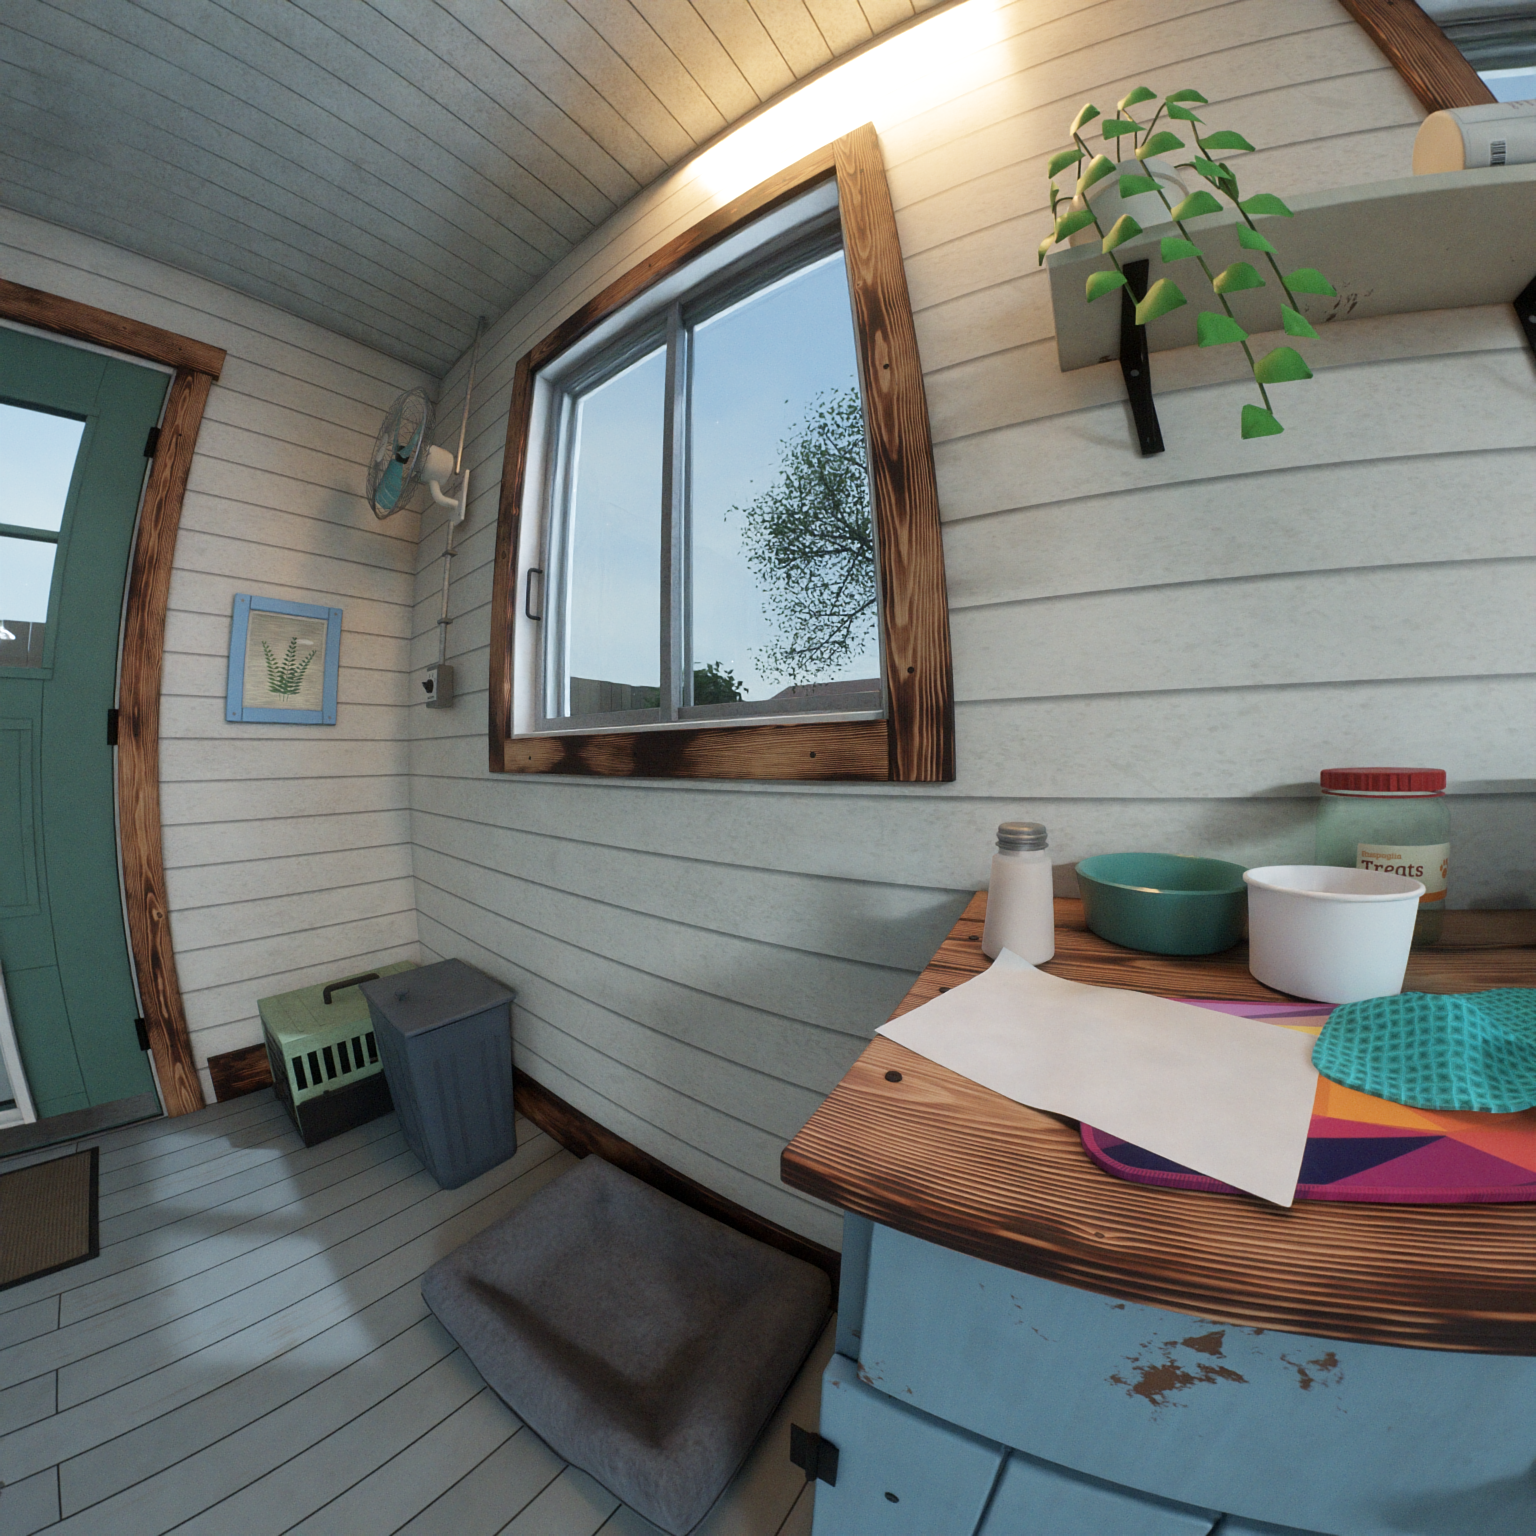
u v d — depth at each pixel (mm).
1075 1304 124
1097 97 417
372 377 1342
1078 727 502
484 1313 501
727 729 744
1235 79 315
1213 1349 95
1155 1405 100
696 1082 799
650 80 683
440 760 1352
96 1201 531
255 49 434
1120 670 477
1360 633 341
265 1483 244
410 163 776
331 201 809
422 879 1447
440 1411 406
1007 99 486
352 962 1306
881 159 597
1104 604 485
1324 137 278
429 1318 549
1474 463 262
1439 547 292
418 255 1033
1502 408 237
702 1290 625
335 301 1112
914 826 605
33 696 702
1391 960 193
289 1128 915
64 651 755
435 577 1417
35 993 649
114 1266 433
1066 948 368
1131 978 302
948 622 575
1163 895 321
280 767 1187
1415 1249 73
